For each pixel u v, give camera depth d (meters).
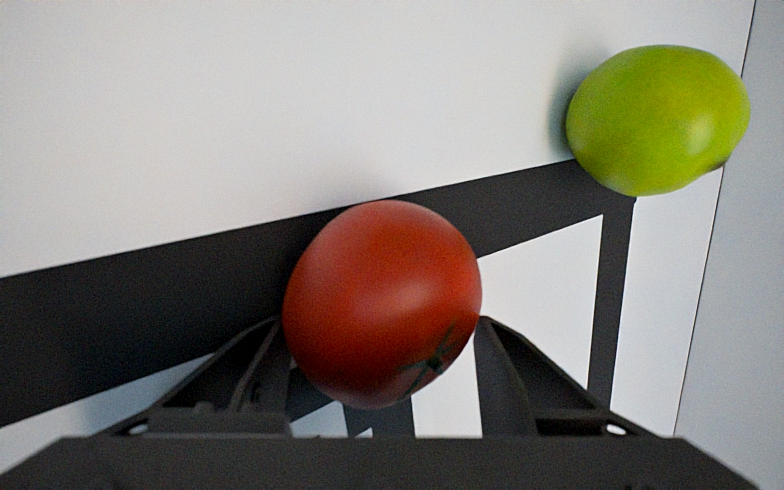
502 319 0.208
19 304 0.095
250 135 0.116
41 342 0.099
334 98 0.128
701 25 0.258
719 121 0.143
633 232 0.271
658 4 0.224
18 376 0.098
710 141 0.146
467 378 0.202
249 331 0.114
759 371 0.355
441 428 0.200
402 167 0.150
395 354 0.095
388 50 0.135
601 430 0.100
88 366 0.106
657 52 0.156
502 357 0.103
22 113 0.088
